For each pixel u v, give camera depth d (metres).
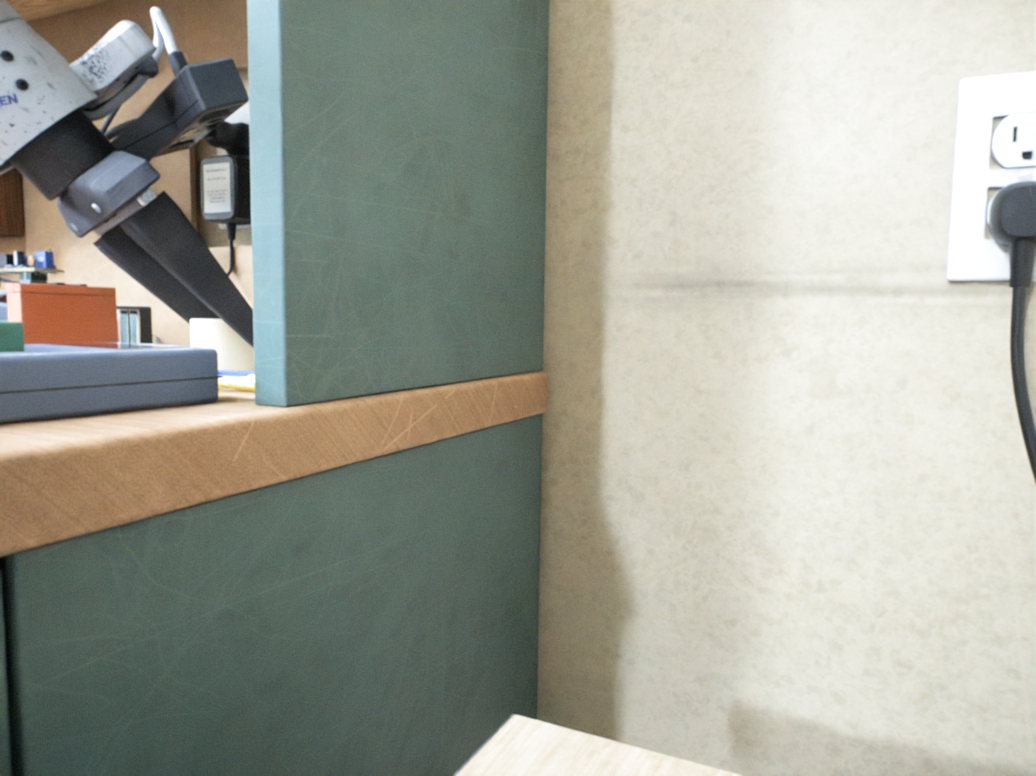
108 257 0.499
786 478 0.495
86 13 0.720
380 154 0.363
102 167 0.423
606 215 0.534
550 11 0.540
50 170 0.427
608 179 0.531
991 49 0.428
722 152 0.496
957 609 0.457
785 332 0.488
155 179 0.421
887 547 0.472
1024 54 0.421
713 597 0.522
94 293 0.447
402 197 0.381
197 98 0.436
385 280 0.372
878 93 0.454
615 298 0.536
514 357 0.504
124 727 0.255
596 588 0.560
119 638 0.252
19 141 0.407
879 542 0.473
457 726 0.462
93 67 0.434
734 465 0.509
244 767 0.305
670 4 0.503
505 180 0.479
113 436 0.243
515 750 0.281
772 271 0.488
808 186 0.475
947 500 0.455
